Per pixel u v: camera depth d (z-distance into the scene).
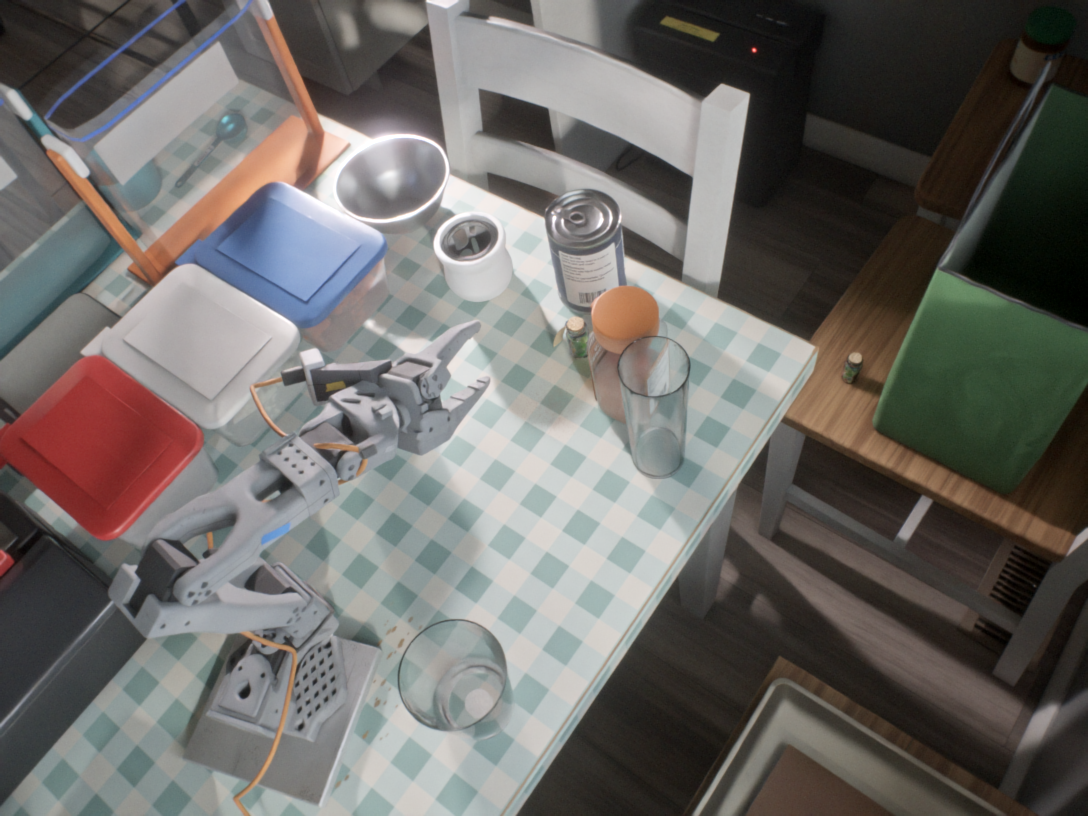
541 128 2.175
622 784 1.409
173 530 0.597
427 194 1.058
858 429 1.165
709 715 1.444
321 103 2.334
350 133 1.146
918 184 1.358
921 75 1.724
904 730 1.392
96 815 0.756
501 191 2.087
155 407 0.828
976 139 1.386
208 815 0.744
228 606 0.618
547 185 1.089
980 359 0.937
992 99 1.424
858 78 1.819
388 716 0.767
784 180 1.990
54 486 0.799
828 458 1.641
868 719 0.987
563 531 0.831
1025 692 1.395
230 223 0.936
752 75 1.667
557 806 1.405
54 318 1.029
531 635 0.786
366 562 0.842
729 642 1.498
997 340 0.902
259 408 0.691
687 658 1.494
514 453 0.879
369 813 0.729
